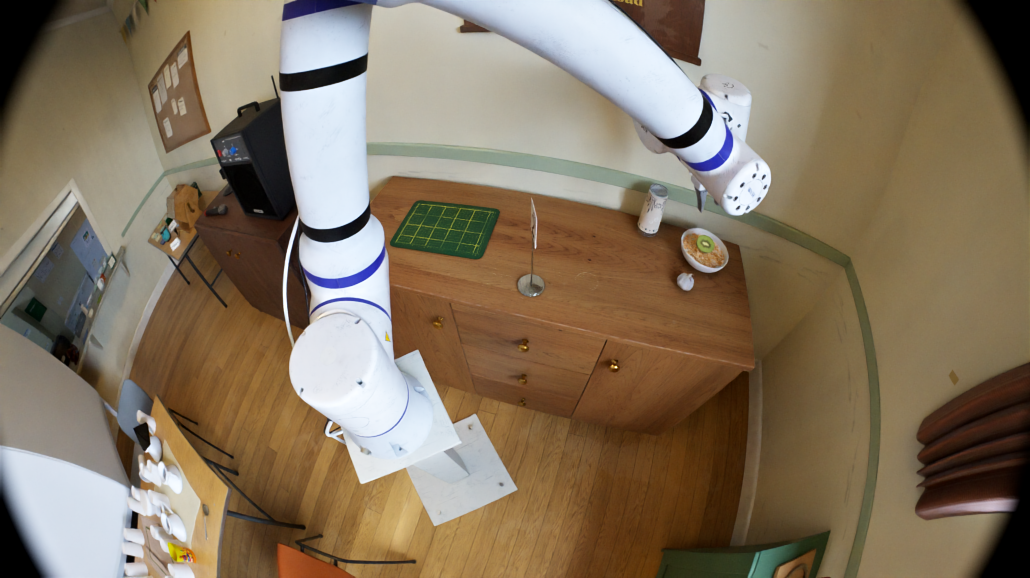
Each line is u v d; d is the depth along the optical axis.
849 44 0.237
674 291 0.915
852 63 0.284
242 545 0.993
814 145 0.626
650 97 0.270
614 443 1.465
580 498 1.325
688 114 0.289
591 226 1.062
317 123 0.318
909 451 0.216
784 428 1.104
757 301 1.226
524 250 1.006
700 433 1.453
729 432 1.435
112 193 0.932
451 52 0.816
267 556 1.005
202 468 0.665
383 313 0.575
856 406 0.628
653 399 1.098
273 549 1.046
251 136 0.808
